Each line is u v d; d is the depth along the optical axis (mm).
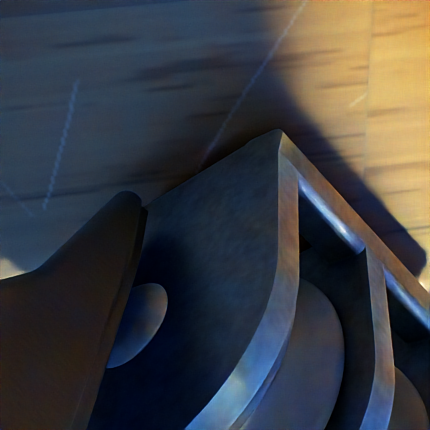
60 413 55
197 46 93
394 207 106
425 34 96
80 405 59
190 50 93
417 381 103
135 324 85
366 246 98
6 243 100
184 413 76
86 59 91
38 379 56
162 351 83
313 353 88
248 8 92
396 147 102
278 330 78
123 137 96
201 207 93
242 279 82
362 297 93
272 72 95
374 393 86
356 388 87
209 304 82
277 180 88
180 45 92
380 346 89
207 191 94
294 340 89
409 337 106
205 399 75
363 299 93
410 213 107
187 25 91
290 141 93
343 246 97
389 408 87
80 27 90
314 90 97
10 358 55
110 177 98
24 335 59
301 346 89
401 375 101
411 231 108
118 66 92
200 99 95
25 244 100
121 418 80
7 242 100
